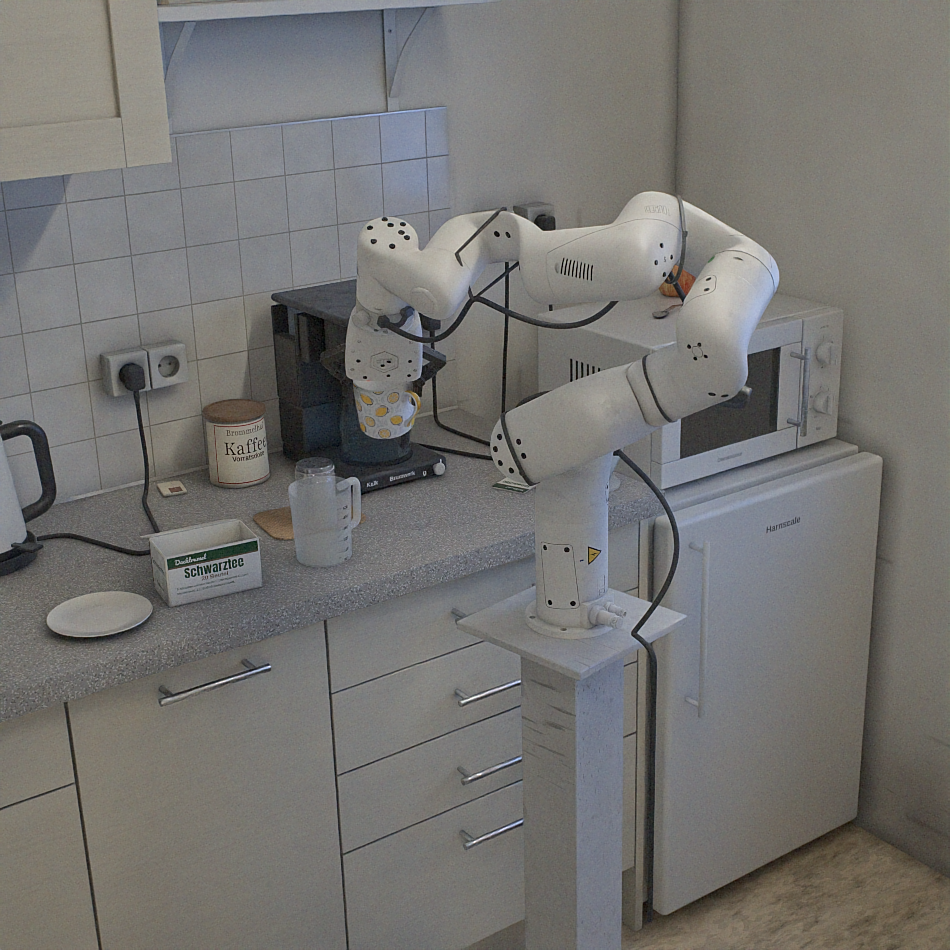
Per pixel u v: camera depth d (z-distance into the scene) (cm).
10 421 240.0
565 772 196.5
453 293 173.6
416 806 237.5
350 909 235.1
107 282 243.3
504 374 292.2
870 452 284.3
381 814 233.5
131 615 204.7
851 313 280.5
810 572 274.1
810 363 273.3
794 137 282.4
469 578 231.0
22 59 194.9
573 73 288.8
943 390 266.8
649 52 298.6
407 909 242.5
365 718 226.3
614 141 299.5
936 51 252.1
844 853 301.2
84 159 202.6
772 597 269.6
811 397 276.0
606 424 168.0
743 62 288.8
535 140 287.8
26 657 194.5
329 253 266.5
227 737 212.1
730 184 299.1
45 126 198.3
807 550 271.9
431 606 228.0
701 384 162.2
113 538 233.0
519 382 302.0
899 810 299.3
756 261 163.4
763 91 286.2
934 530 275.7
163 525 237.6
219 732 211.1
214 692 208.7
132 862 208.3
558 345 274.3
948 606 277.0
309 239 263.3
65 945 205.5
